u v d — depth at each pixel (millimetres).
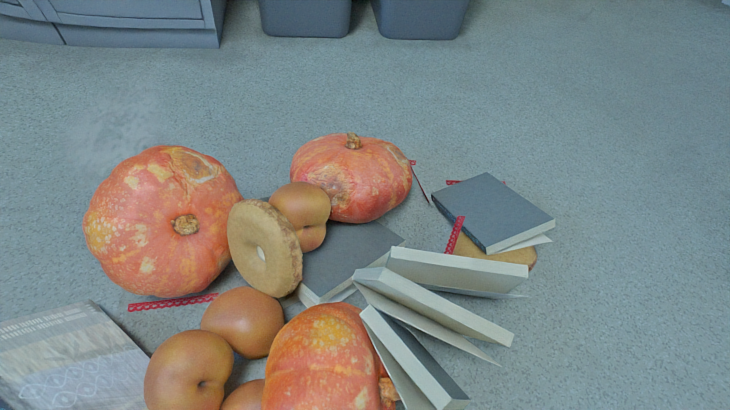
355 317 398
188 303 527
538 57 1029
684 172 804
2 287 518
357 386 336
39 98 739
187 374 377
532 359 530
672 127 899
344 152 564
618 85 987
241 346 441
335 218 562
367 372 354
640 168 797
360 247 557
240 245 478
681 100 974
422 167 734
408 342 404
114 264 440
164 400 369
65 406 372
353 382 335
